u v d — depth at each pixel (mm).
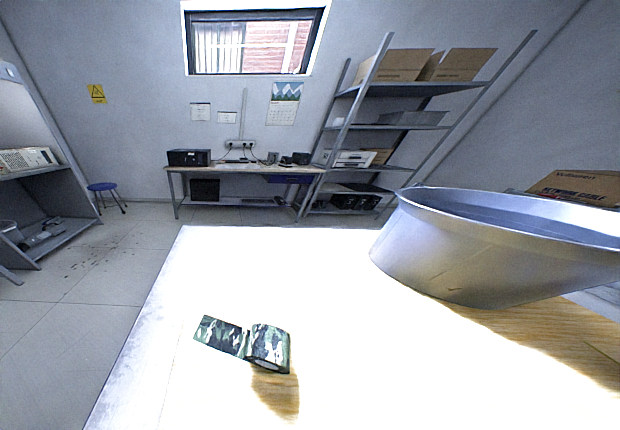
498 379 228
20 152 1139
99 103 1777
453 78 1288
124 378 229
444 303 333
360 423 192
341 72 1532
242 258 452
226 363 242
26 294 1070
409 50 1195
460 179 1826
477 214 401
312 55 1520
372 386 221
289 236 555
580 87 1228
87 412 615
